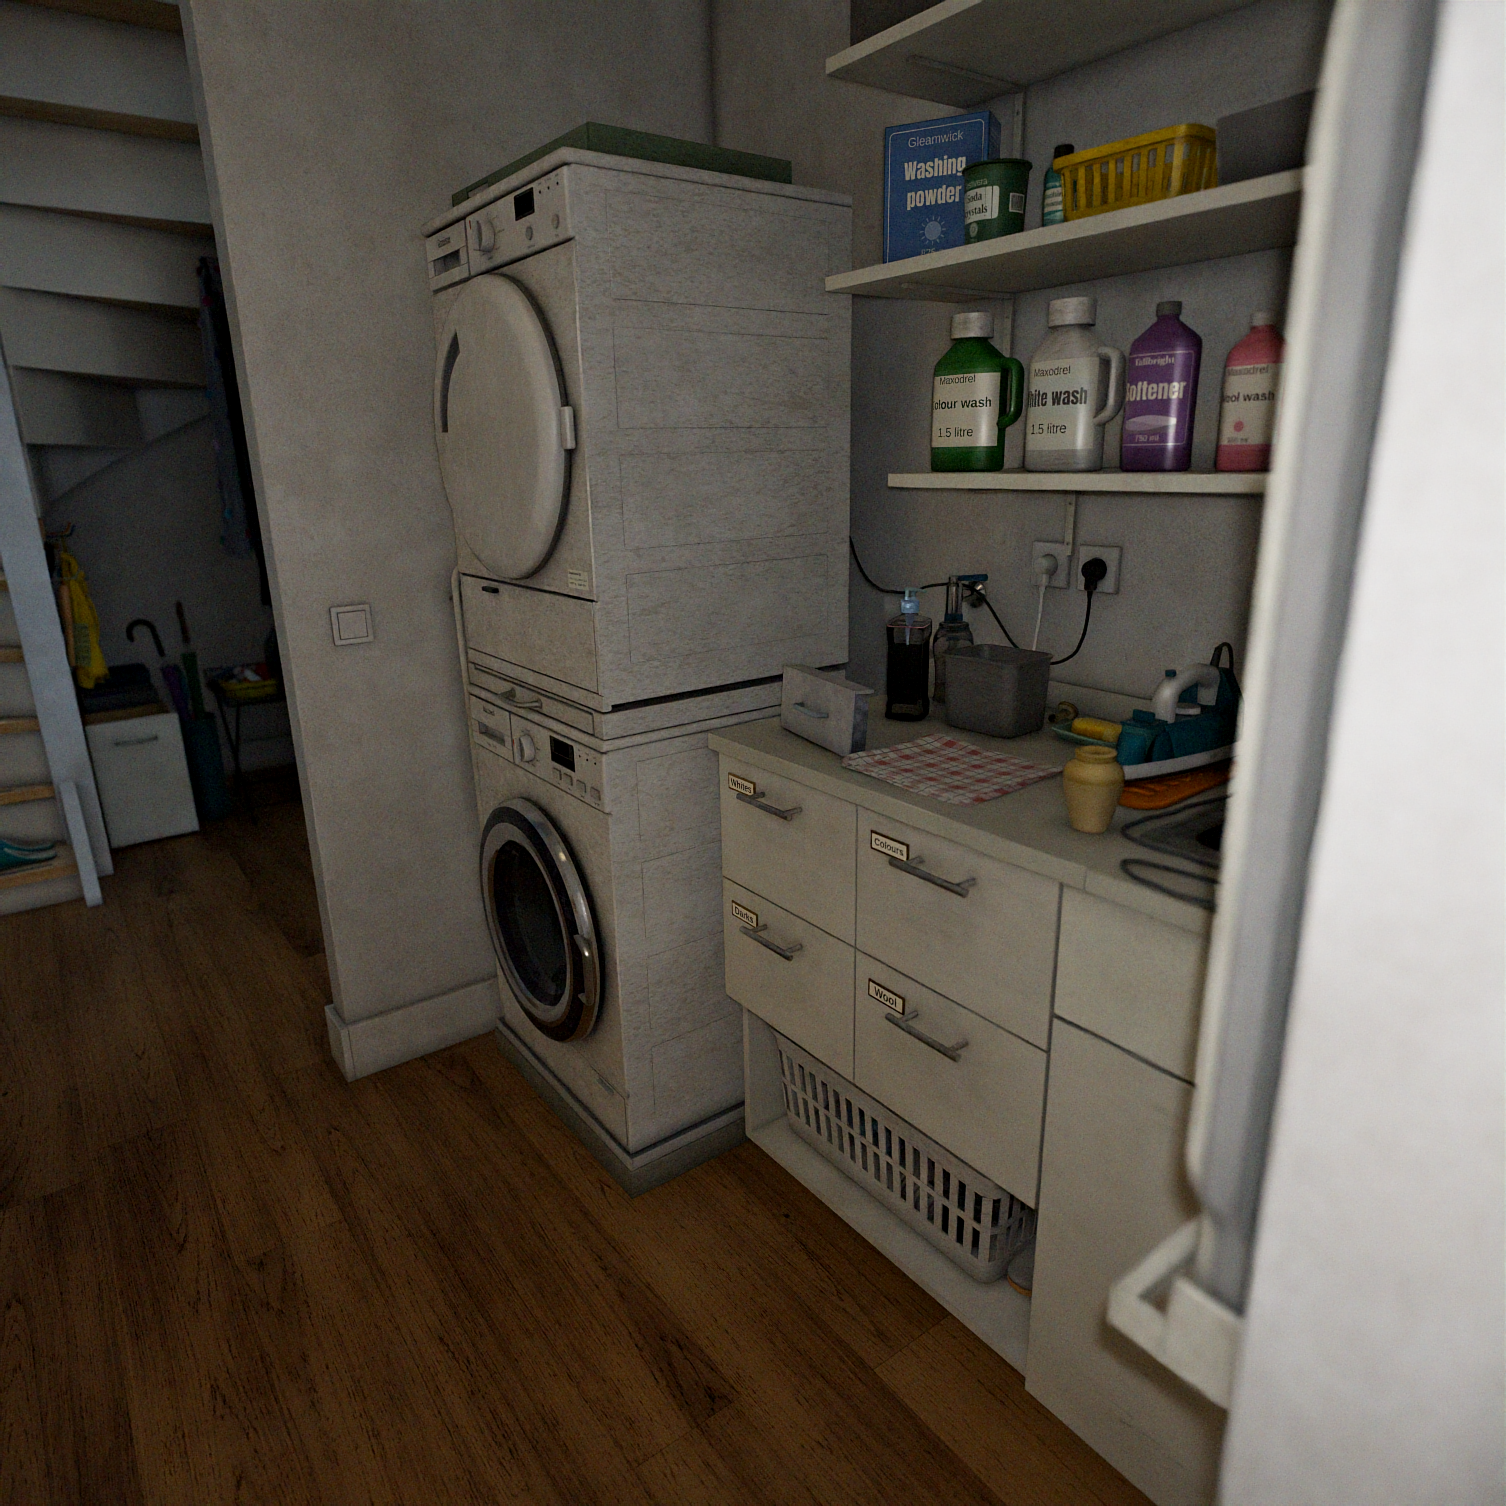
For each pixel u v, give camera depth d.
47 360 3.217
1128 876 1.129
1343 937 0.437
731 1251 1.802
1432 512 0.381
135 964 2.895
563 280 1.523
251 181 1.839
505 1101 2.238
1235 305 1.480
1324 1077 0.456
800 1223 1.864
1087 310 1.431
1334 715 0.493
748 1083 1.985
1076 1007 1.229
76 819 3.330
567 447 1.576
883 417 2.091
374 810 2.232
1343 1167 0.456
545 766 1.907
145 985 2.776
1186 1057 1.116
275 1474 1.424
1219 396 1.523
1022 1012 1.303
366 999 2.318
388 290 2.016
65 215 3.166
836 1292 1.709
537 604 1.816
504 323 1.609
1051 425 1.479
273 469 1.964
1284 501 0.481
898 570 2.138
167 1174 2.033
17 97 2.800
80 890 3.347
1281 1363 0.501
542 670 1.852
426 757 2.276
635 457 1.617
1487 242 0.352
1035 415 1.504
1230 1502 0.542
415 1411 1.514
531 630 1.858
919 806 1.366
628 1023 1.864
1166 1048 1.135
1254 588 1.534
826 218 1.735
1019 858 1.233
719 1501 1.373
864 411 2.132
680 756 1.799
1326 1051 0.453
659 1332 1.639
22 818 3.399
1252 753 0.516
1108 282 1.634
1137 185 1.407
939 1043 1.388
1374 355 0.438
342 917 2.242
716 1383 1.547
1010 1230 1.616
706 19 2.286
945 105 1.824
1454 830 0.394
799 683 1.687
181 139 3.199
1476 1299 0.420
